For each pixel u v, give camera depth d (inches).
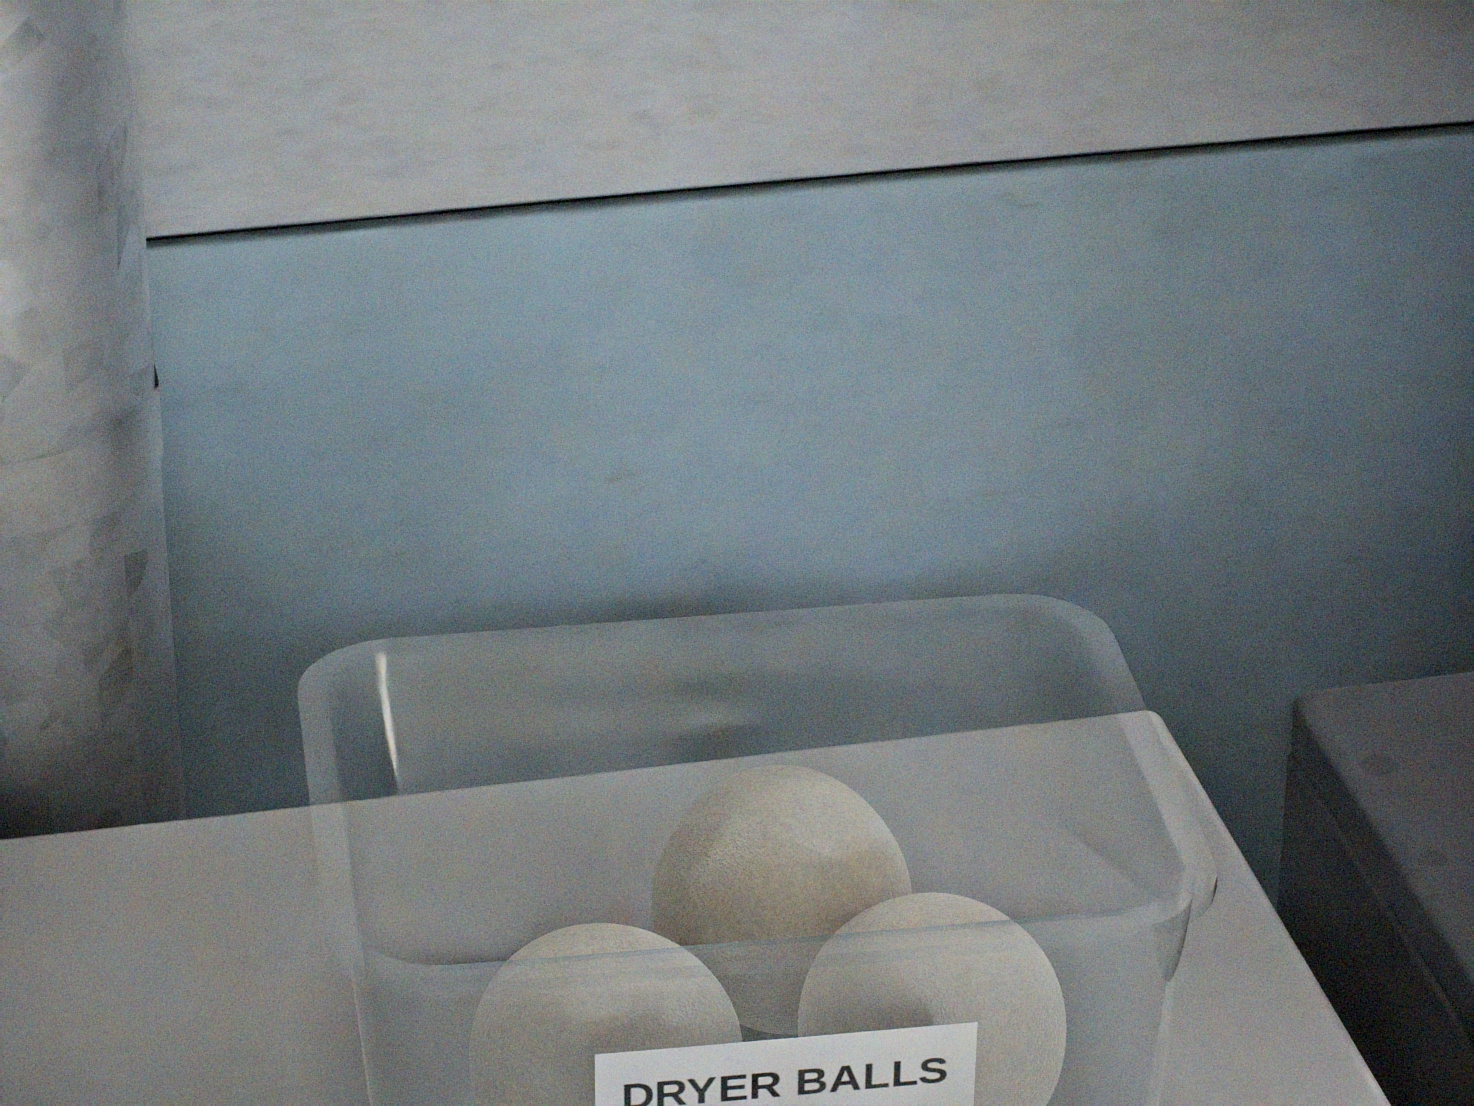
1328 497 55.85
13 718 47.95
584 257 52.03
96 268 46.29
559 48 50.72
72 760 48.47
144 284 47.57
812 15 51.23
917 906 41.31
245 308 51.37
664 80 51.20
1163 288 53.92
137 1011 44.49
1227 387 54.77
